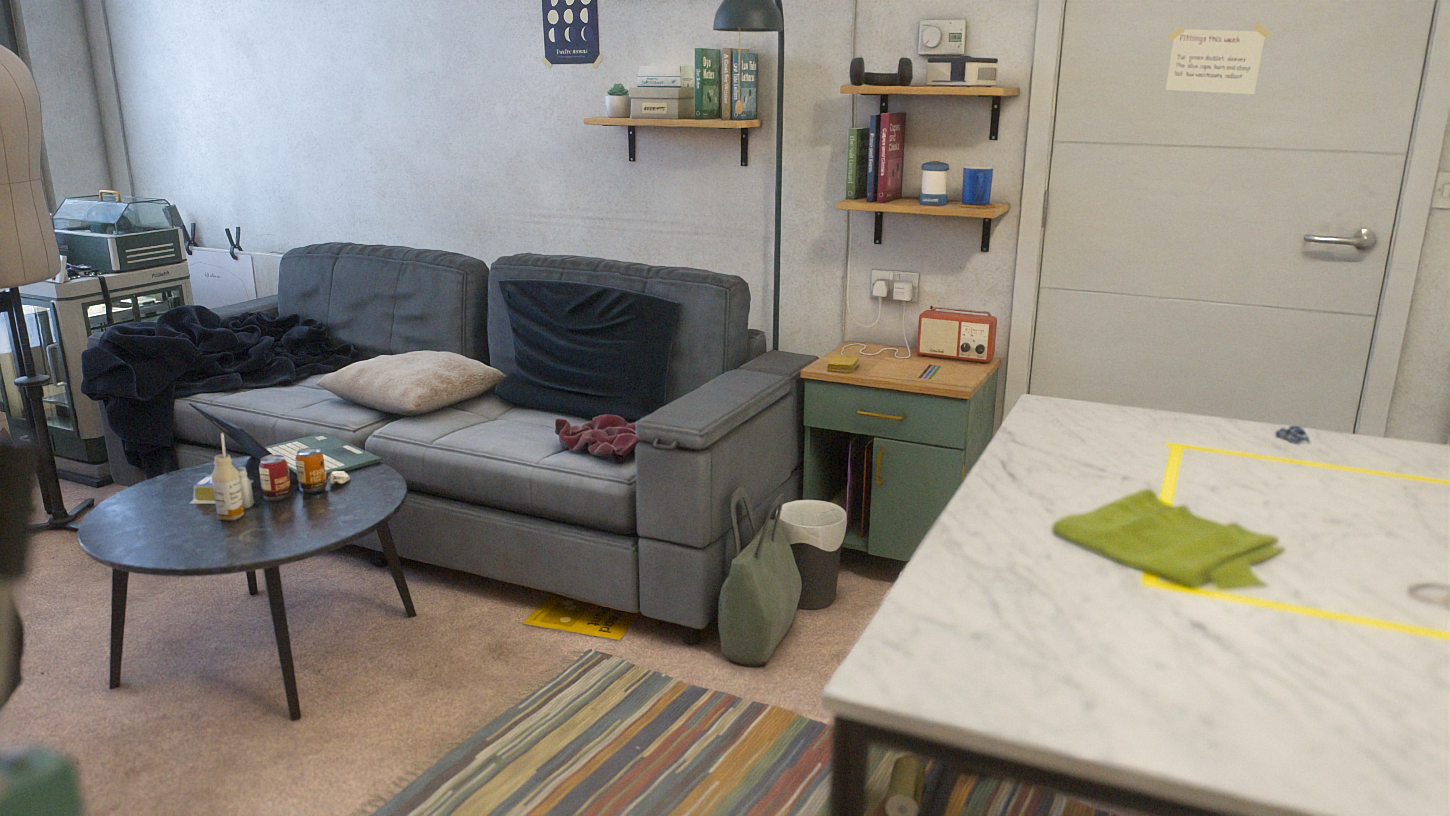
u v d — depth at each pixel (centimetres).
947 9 284.1
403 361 316.5
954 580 141.8
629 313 300.2
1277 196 263.1
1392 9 242.2
